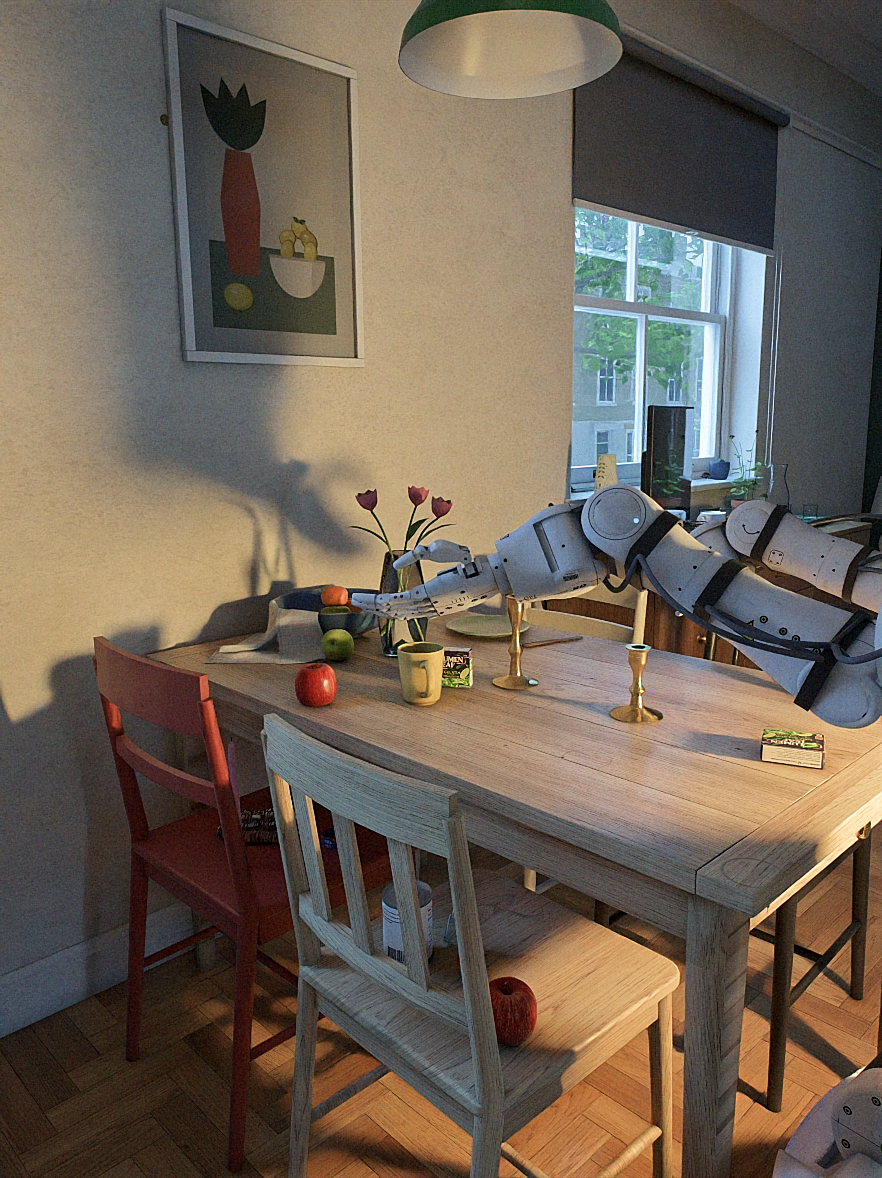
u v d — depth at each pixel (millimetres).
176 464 1960
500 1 1324
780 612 939
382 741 1397
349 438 2286
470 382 2568
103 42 1742
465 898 967
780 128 3603
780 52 3563
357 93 2147
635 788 1209
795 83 3679
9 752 1785
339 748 1538
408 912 1040
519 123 2577
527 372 2736
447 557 1024
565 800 1174
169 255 1890
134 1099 1661
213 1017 1886
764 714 1500
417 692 1554
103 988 1979
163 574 1971
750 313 3764
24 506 1746
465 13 1340
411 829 985
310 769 1105
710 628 866
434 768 1288
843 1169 1038
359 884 1099
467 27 1607
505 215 2584
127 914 2012
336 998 1246
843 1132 1090
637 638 2158
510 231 2607
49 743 1839
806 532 1271
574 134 2733
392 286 2323
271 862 1618
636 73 2912
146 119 1820
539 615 2399
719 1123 1064
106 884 1967
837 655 837
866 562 1212
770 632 937
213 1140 1564
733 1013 1048
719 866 998
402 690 1578
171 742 2036
